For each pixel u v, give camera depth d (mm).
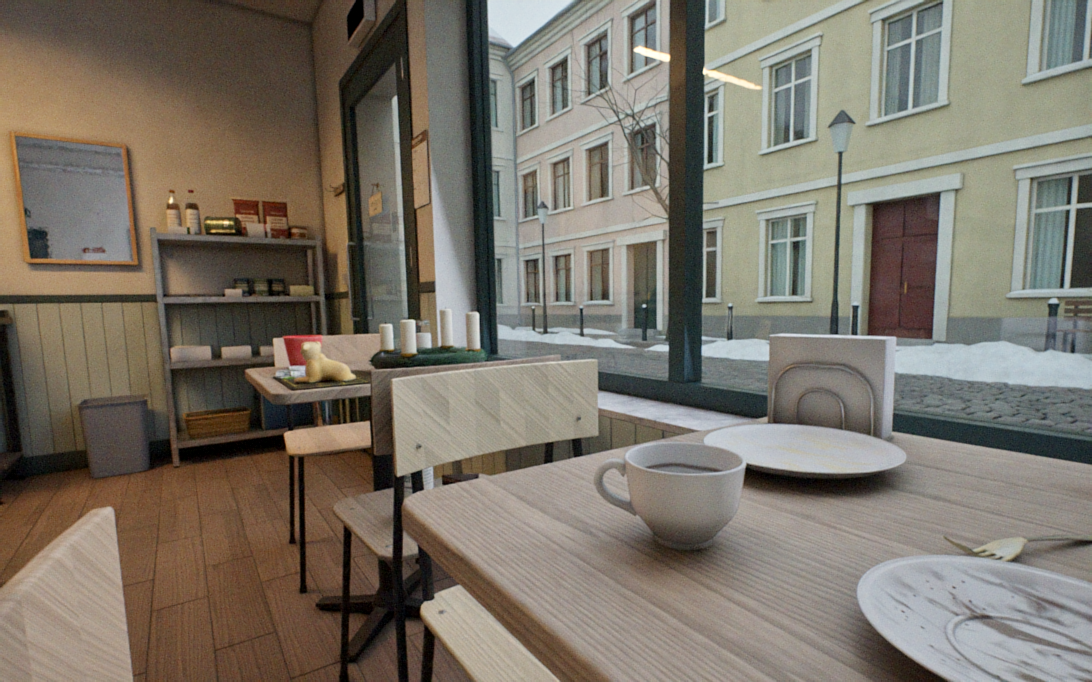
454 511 477
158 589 1837
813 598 328
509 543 411
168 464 3338
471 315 1515
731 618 309
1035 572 314
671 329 1499
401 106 2508
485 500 503
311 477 3026
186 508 2586
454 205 2363
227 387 3672
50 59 3065
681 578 354
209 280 3569
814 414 730
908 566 325
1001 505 467
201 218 3518
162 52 3340
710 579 352
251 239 3379
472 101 2339
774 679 258
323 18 3512
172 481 3002
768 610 316
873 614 275
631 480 397
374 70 2775
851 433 646
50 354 3162
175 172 3423
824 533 418
